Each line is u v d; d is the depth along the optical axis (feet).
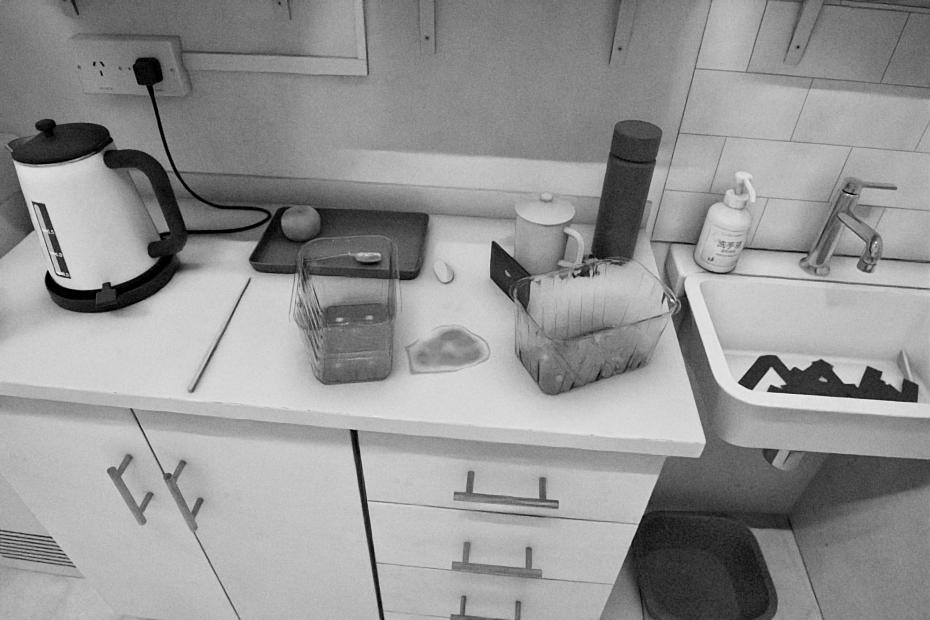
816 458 4.561
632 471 2.513
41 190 2.363
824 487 4.543
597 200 3.275
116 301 2.544
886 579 3.722
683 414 2.298
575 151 3.150
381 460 2.614
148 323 2.625
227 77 3.050
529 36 2.803
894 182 3.069
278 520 3.024
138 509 2.846
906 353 3.268
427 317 2.709
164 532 3.228
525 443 2.278
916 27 2.591
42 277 2.866
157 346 2.513
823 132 2.941
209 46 2.954
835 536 4.334
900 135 2.910
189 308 2.713
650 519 4.590
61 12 2.895
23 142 2.506
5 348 2.474
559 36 2.791
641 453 2.260
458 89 2.994
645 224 3.343
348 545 3.123
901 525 3.636
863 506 4.038
